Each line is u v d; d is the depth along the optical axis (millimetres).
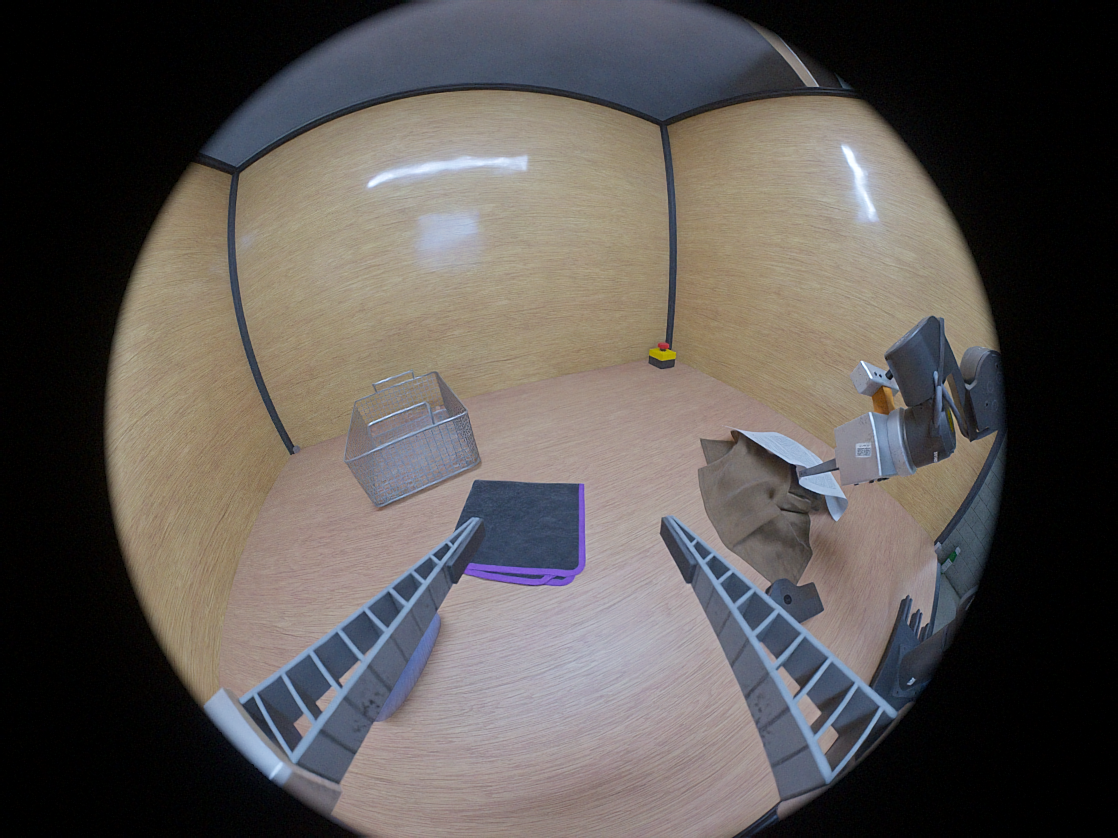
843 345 319
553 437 528
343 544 305
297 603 196
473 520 97
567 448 495
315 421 543
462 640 212
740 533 280
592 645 207
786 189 263
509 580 274
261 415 404
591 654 199
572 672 183
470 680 172
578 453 480
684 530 82
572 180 496
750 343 582
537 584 269
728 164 354
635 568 281
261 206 170
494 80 421
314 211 283
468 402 693
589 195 535
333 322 459
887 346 204
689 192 527
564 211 544
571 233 585
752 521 274
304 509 357
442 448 519
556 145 420
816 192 197
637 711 137
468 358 664
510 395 709
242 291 261
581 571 283
